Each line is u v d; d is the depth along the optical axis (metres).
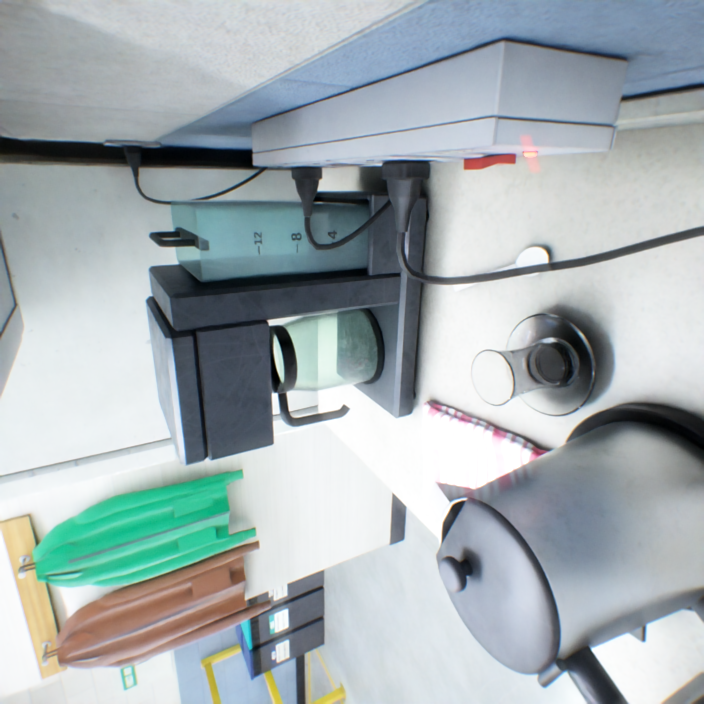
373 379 0.769
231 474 1.917
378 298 0.649
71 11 0.183
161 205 0.894
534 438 0.548
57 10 0.183
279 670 4.774
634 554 0.313
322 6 0.173
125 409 0.981
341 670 3.938
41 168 0.794
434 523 0.760
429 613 2.549
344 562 3.529
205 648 4.242
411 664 2.821
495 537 0.315
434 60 0.249
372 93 0.299
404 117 0.274
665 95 0.326
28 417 0.902
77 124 0.564
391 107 0.284
